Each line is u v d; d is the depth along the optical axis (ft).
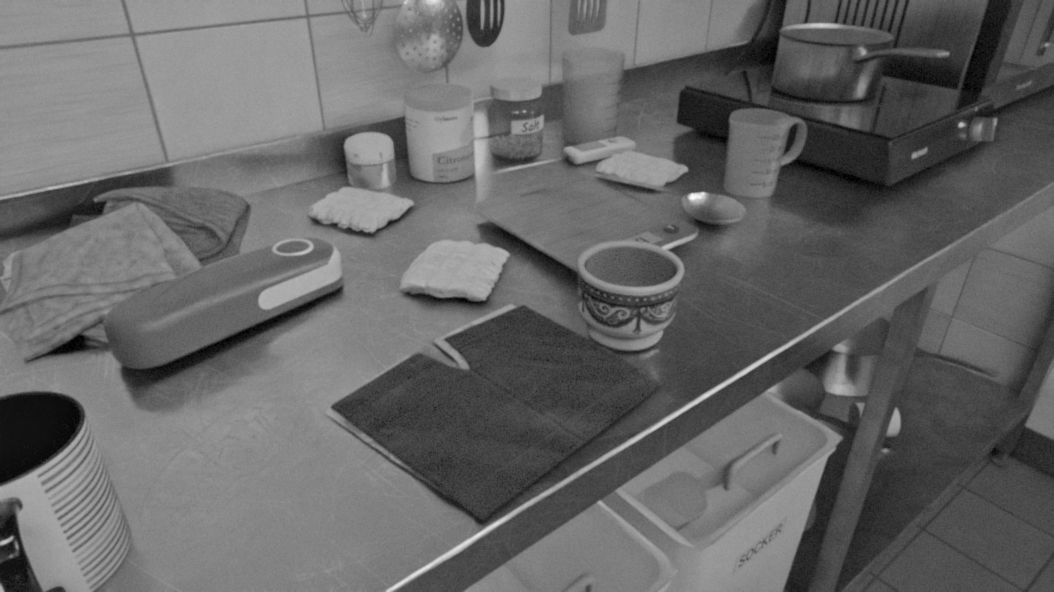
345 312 2.200
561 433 1.700
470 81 3.531
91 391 1.867
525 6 3.561
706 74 4.590
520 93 3.190
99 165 2.654
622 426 1.748
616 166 3.178
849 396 5.495
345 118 3.192
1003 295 5.508
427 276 2.291
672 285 1.901
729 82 3.707
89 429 1.314
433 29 3.032
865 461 3.320
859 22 4.039
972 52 3.668
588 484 1.651
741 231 2.702
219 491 1.566
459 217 2.810
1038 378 5.326
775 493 2.880
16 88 2.412
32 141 2.498
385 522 1.490
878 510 4.520
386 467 1.627
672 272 2.028
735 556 2.928
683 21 4.333
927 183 3.115
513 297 2.279
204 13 2.671
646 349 2.031
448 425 1.724
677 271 1.957
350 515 1.506
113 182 2.657
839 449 4.992
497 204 2.773
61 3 2.398
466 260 2.388
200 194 2.474
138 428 1.743
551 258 2.511
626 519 2.930
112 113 2.614
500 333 2.069
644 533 2.860
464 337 2.051
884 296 2.377
